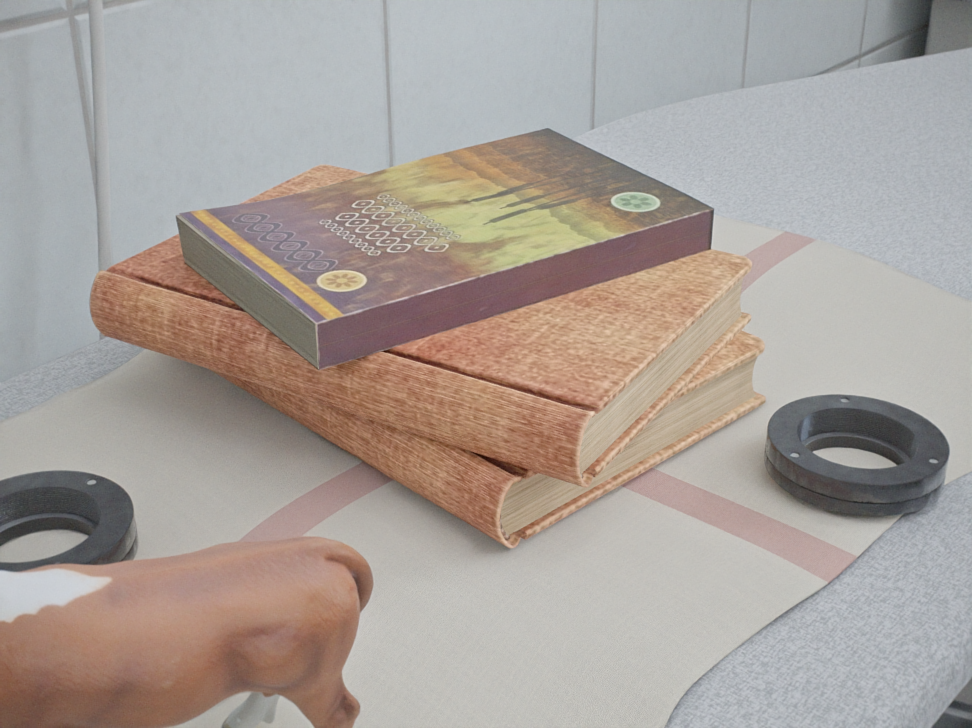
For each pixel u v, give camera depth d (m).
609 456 0.470
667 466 0.526
